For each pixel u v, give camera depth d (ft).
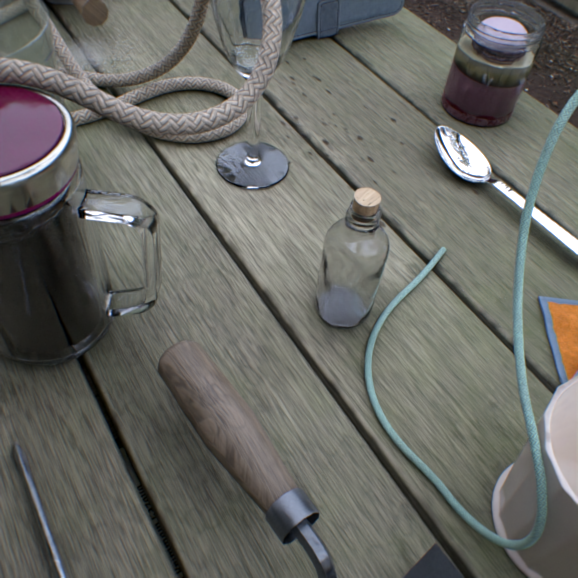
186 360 1.022
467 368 1.253
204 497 1.036
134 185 1.535
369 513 1.041
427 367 1.247
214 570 0.962
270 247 1.433
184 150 1.643
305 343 1.265
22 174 0.830
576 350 1.296
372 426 1.149
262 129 1.733
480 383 1.232
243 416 0.957
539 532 0.861
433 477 1.076
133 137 1.661
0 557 0.949
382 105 1.863
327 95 1.875
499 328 1.334
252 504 1.035
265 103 1.819
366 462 1.101
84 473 1.046
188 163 1.609
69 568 0.947
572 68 7.902
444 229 1.522
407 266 1.428
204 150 1.650
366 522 1.031
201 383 0.992
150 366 1.195
